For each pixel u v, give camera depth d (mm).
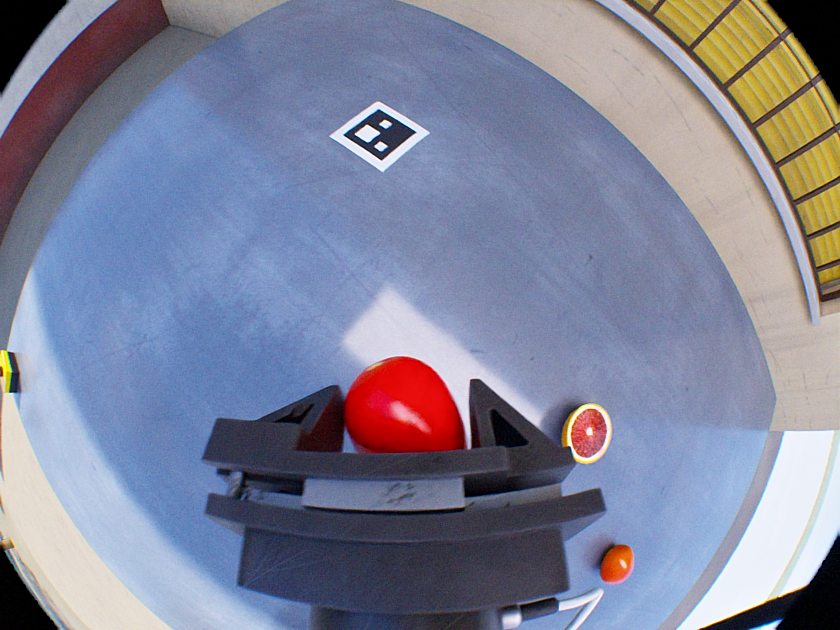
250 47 385
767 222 392
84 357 279
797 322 409
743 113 287
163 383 301
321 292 343
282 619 268
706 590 1435
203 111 355
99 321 292
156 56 1276
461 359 352
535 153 409
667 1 225
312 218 353
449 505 67
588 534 340
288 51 390
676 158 550
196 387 308
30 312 251
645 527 352
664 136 531
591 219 405
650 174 448
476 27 630
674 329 404
